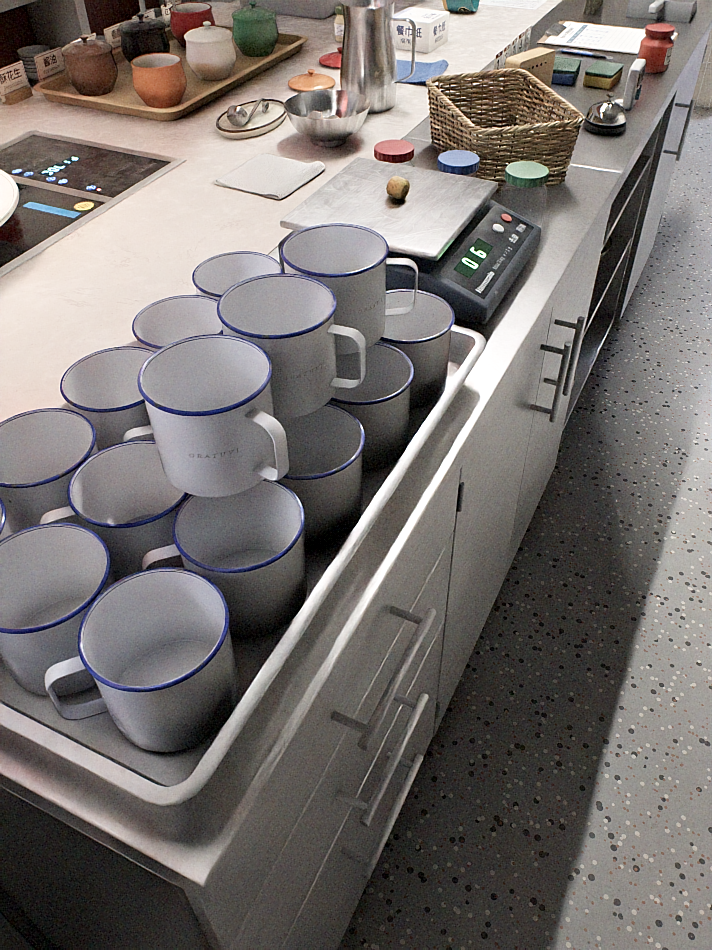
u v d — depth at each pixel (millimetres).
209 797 608
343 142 1562
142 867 611
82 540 684
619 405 2376
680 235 3161
